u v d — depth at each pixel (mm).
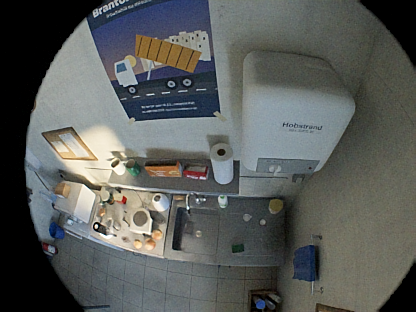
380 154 515
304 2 377
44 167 1544
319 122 454
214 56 599
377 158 535
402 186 384
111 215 1538
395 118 414
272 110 438
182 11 435
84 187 1478
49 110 746
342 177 818
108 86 685
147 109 825
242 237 1451
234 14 452
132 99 764
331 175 948
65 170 1519
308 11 404
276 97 414
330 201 935
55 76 548
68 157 1244
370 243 510
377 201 517
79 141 1036
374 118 541
